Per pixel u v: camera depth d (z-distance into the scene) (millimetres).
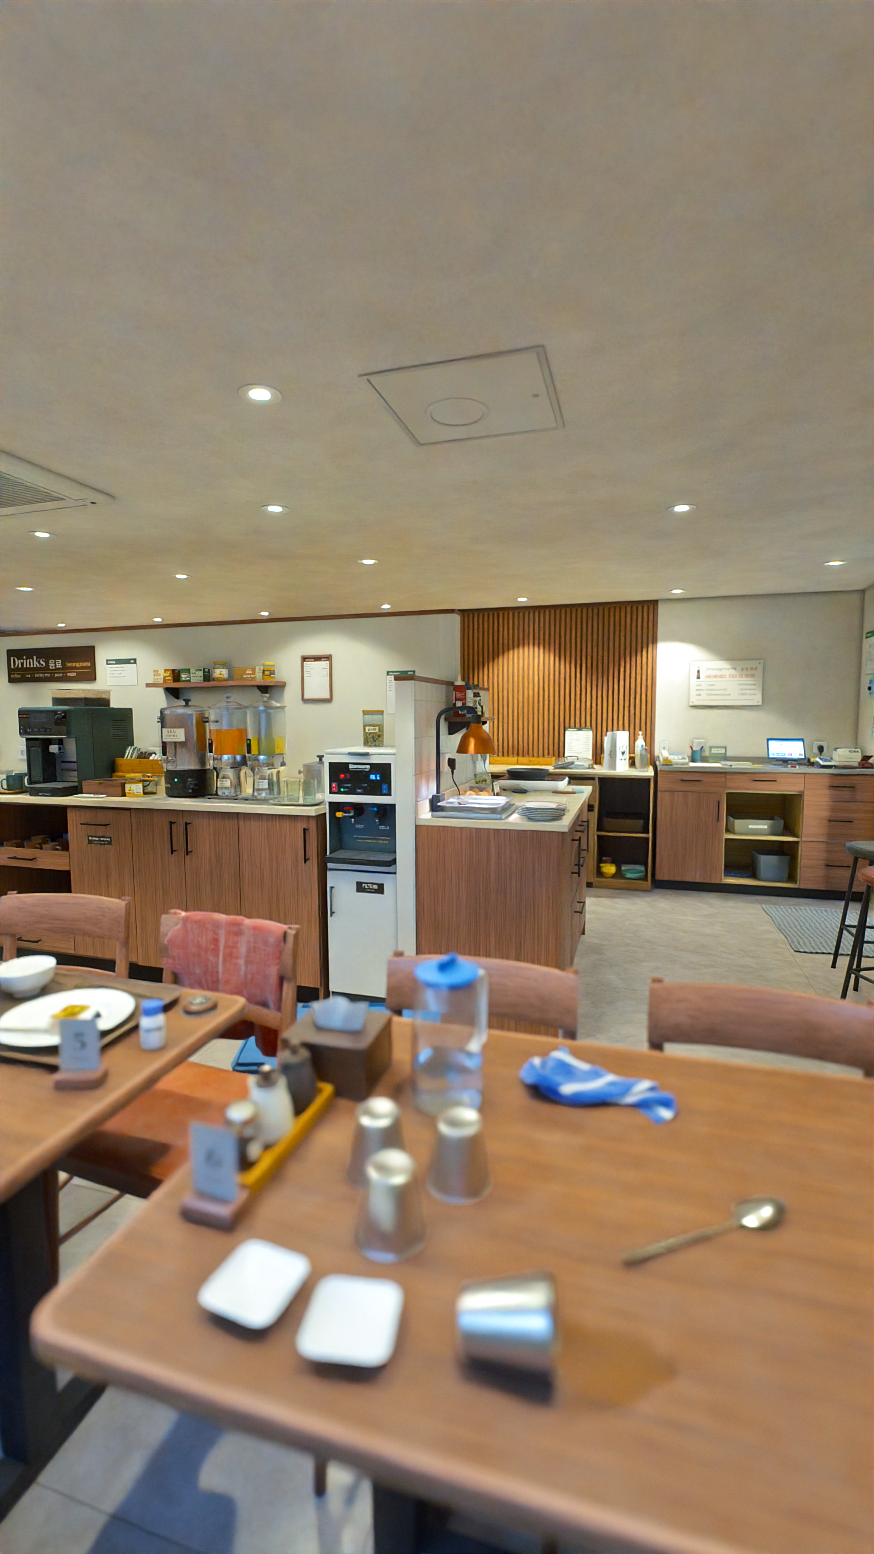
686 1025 1218
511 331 1549
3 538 3314
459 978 916
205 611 5687
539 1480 478
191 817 3007
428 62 900
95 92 938
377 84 932
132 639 3722
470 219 1194
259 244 1255
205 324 1513
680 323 1517
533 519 3054
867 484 2584
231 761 3079
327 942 2950
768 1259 675
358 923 2850
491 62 900
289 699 3473
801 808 4549
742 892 4752
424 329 1540
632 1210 746
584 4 824
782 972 3306
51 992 1336
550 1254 685
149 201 1144
